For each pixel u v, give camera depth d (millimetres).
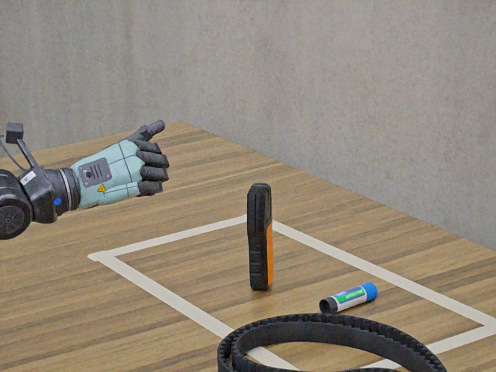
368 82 2617
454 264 2226
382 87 2590
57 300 2140
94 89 3382
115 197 1909
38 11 3507
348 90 2666
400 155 2593
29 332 2033
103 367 1919
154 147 1956
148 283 2191
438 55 2460
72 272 2243
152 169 1927
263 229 2099
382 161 2635
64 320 2069
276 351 1949
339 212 2466
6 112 3758
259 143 2919
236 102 2950
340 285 2161
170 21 3071
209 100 3024
